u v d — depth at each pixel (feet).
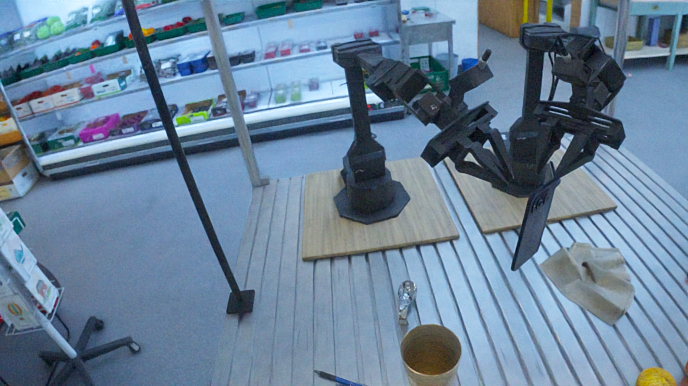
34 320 4.501
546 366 2.100
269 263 3.192
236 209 9.182
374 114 11.809
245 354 2.467
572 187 3.363
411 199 3.589
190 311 6.649
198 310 6.651
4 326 6.619
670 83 11.974
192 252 8.044
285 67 12.928
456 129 1.877
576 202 3.181
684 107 10.343
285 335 2.565
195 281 7.290
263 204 3.932
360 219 3.404
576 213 3.067
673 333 2.003
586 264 2.593
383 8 12.126
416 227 3.253
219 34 3.365
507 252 2.899
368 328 2.526
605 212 3.064
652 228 2.792
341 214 3.502
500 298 2.551
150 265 7.843
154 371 5.623
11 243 4.352
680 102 10.657
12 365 5.773
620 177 3.424
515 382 2.025
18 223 5.743
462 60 14.430
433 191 3.643
